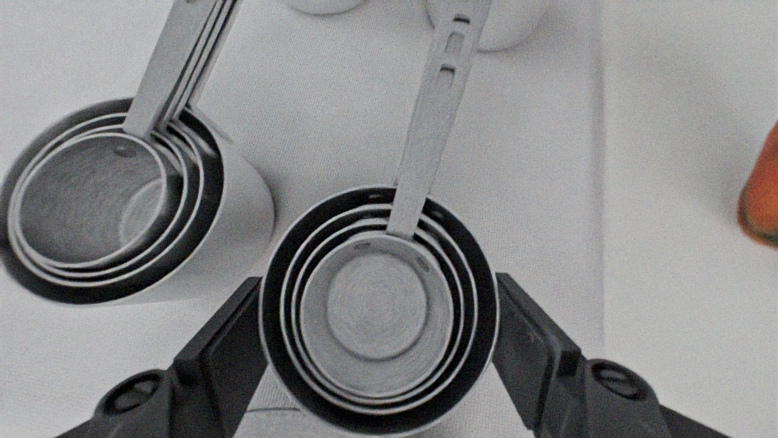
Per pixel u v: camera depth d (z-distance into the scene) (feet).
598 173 0.521
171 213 0.308
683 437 0.166
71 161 0.322
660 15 0.643
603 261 0.476
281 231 0.476
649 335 0.452
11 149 0.502
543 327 0.225
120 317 0.432
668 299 0.468
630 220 0.505
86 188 0.351
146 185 0.416
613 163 0.535
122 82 0.547
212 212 0.334
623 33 0.625
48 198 0.315
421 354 0.308
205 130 0.394
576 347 0.204
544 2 0.504
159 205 0.292
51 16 0.585
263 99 0.546
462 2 0.332
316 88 0.556
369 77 0.567
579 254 0.479
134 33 0.580
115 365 0.413
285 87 0.555
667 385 0.433
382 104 0.550
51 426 0.390
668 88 0.587
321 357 0.273
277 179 0.501
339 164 0.513
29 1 0.594
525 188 0.510
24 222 0.289
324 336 0.328
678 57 0.611
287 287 0.292
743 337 0.455
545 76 0.580
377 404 0.271
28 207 0.296
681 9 0.650
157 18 0.592
